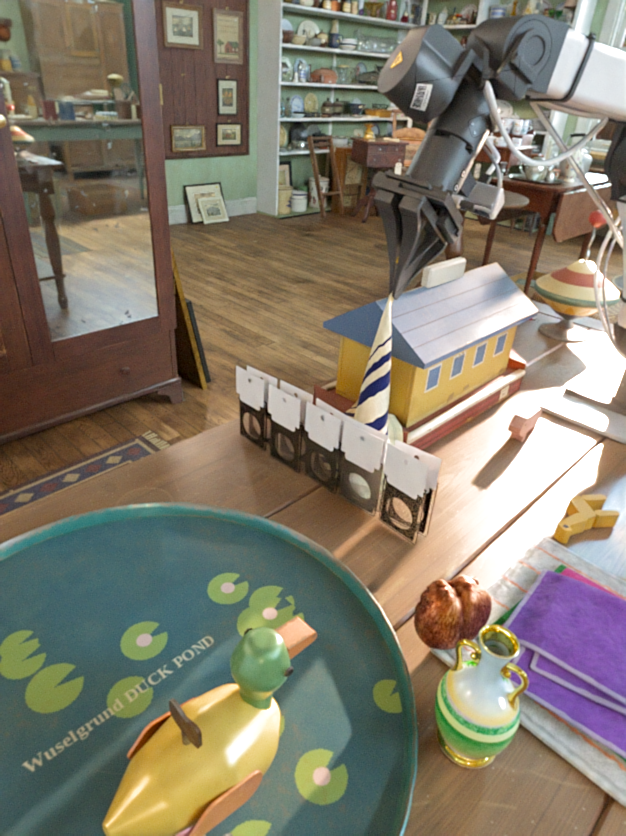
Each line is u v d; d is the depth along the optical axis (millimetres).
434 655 503
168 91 4571
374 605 524
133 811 318
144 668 473
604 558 619
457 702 398
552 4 5241
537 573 588
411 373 725
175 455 743
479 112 555
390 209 564
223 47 4740
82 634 498
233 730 351
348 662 487
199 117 4848
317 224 5375
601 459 787
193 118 4814
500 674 392
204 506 630
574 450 803
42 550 581
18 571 555
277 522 610
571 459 782
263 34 4897
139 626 508
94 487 678
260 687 350
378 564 594
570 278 1100
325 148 5613
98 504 652
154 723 366
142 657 481
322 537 624
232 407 2362
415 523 606
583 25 5001
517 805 401
